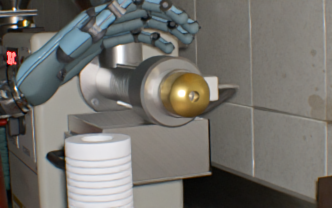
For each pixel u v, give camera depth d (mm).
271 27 1057
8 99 814
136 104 790
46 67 813
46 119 957
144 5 811
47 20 2373
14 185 1152
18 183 1115
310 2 957
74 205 640
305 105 986
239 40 1153
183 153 830
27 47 966
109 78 911
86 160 634
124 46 914
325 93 940
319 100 953
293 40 1004
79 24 814
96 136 672
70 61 817
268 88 1077
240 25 1146
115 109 980
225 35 1197
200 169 841
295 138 1015
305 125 989
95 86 966
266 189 1060
